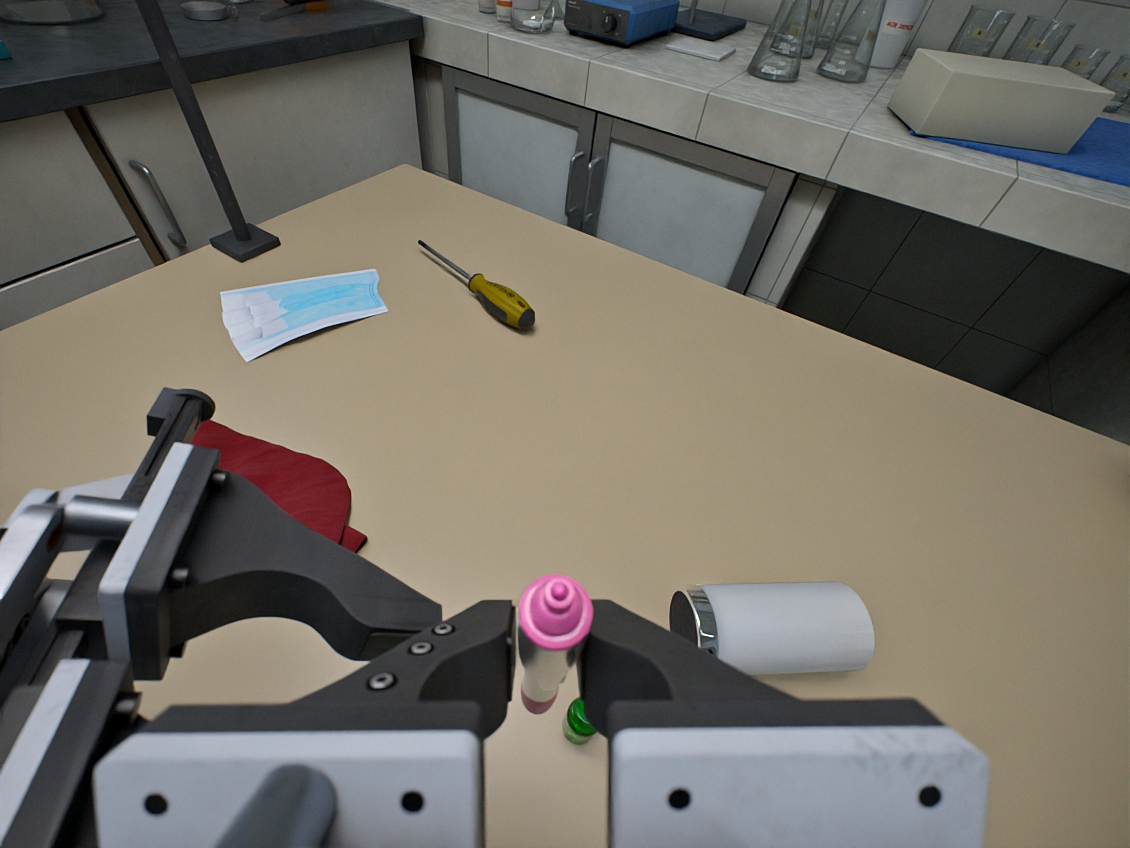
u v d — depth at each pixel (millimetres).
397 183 807
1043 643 388
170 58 490
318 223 704
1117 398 895
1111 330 1012
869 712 63
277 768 55
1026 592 417
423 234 710
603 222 944
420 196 785
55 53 577
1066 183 589
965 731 342
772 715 62
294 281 609
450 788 56
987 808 313
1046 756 336
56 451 424
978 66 629
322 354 530
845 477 482
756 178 749
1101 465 524
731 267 862
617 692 104
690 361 576
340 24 776
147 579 102
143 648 114
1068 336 1149
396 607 135
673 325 619
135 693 91
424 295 615
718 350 594
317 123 816
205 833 56
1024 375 1244
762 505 451
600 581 390
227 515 129
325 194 889
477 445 468
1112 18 845
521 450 468
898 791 56
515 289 641
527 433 483
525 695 159
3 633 93
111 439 436
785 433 514
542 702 156
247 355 515
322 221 709
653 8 834
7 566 93
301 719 62
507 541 405
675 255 905
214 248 642
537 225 757
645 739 58
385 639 132
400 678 89
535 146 923
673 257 909
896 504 466
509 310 564
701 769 56
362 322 571
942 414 554
